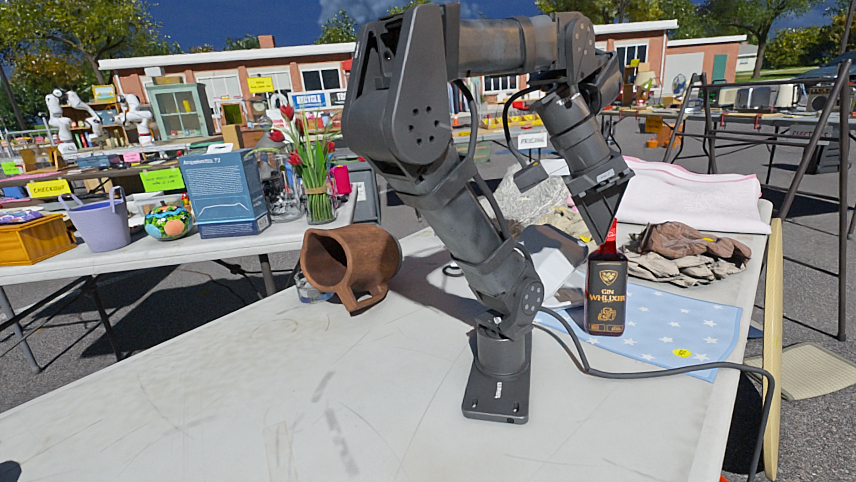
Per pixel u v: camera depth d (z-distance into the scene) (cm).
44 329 237.8
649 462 40.0
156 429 49.7
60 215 123.4
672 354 55.1
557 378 52.6
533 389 51.0
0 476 44.9
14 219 115.4
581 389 50.3
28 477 44.4
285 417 49.9
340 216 137.1
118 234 121.4
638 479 38.4
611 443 42.5
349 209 145.4
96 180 622.9
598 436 43.4
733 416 137.4
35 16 2831.6
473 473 40.4
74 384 59.8
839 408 137.0
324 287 69.8
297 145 119.3
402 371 56.5
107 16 2747.6
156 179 332.7
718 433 42.7
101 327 234.4
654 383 50.3
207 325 73.3
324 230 68.8
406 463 42.2
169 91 594.5
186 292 271.5
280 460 43.8
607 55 50.2
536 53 42.9
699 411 45.5
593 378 52.0
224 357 63.3
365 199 376.2
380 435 46.0
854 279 216.8
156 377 59.8
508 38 39.9
